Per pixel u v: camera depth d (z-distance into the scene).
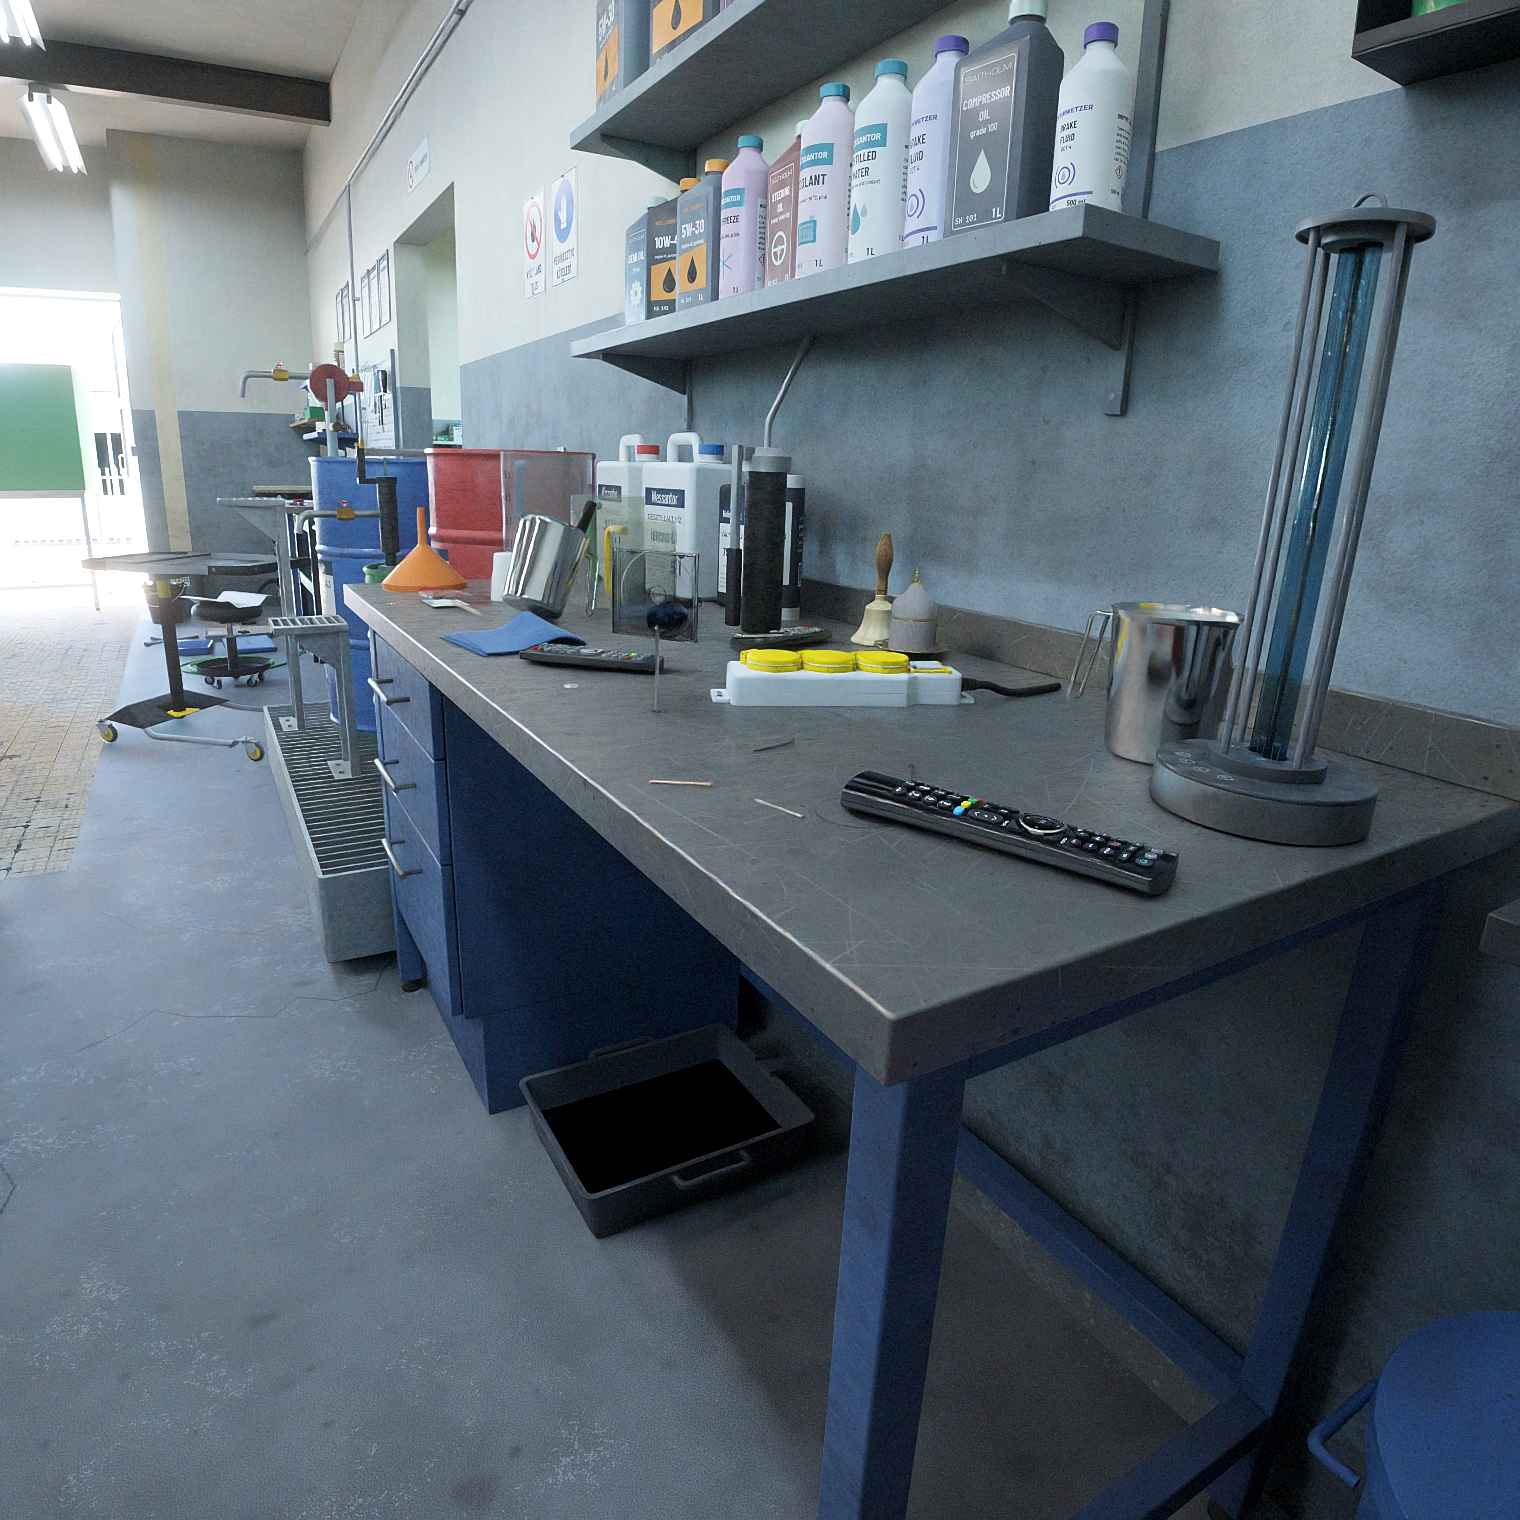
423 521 1.815
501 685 1.052
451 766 1.507
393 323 4.512
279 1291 1.313
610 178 2.211
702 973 1.874
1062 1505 1.061
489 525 2.107
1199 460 1.011
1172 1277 1.164
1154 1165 1.173
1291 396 0.636
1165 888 0.572
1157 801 0.729
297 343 7.161
